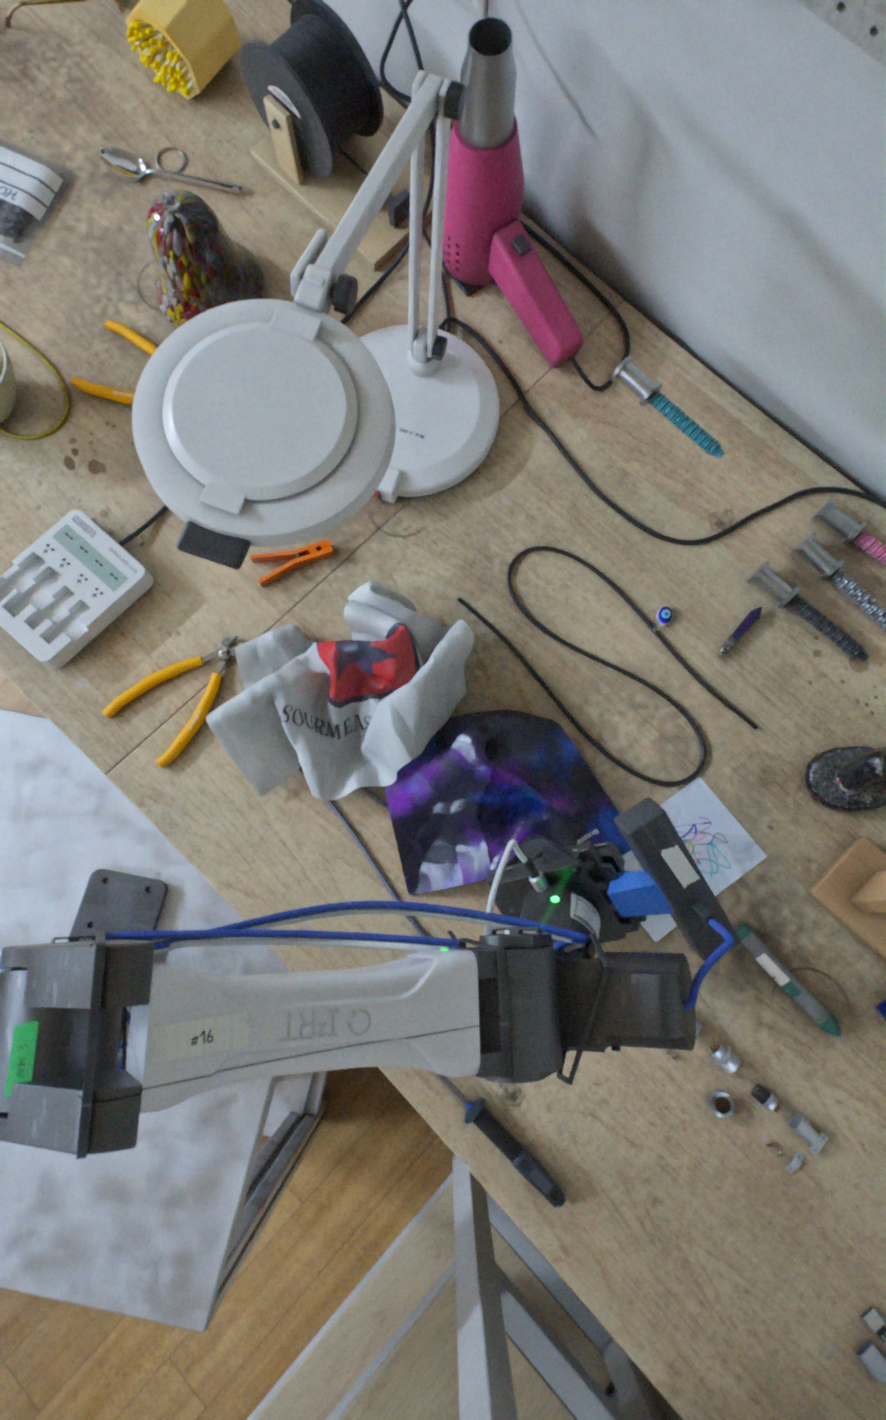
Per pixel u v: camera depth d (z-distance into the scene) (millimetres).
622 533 953
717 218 859
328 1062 516
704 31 745
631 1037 615
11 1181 864
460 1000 550
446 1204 1432
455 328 1009
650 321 1027
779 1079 834
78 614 916
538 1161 811
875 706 910
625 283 1013
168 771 899
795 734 904
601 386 985
